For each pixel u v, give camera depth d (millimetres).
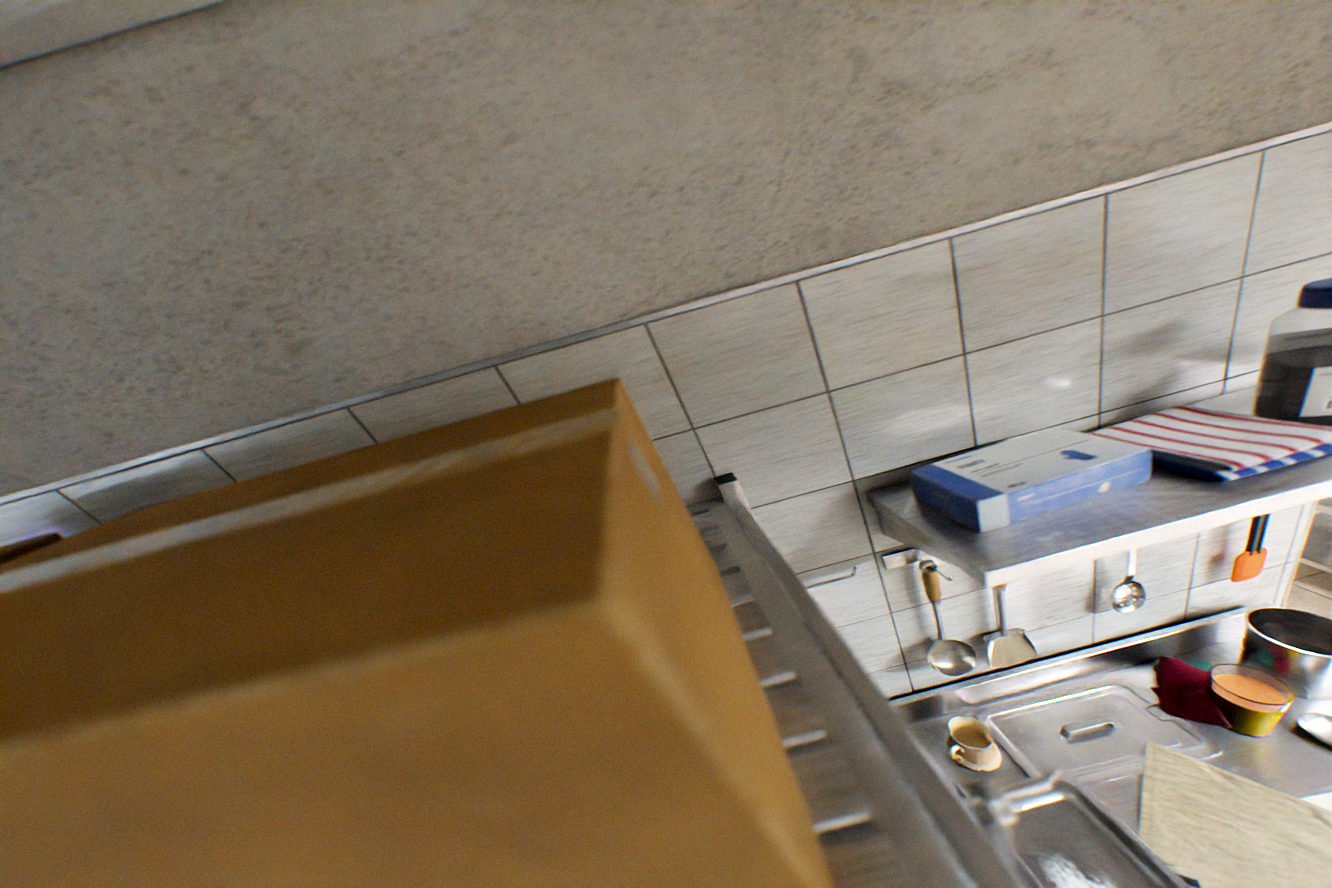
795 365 603
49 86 411
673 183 498
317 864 128
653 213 508
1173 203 561
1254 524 799
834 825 250
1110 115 514
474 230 497
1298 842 651
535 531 129
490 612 96
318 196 469
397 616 105
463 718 104
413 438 371
